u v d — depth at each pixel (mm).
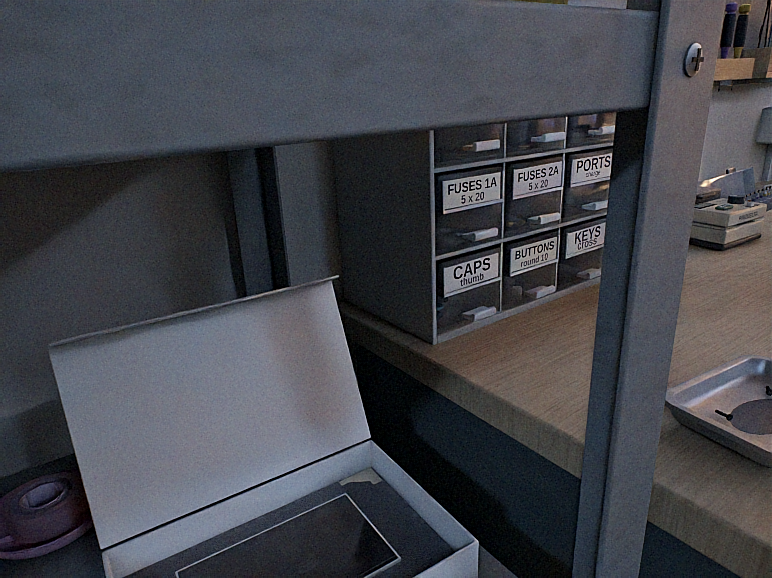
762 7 979
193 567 336
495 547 495
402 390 563
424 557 338
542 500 428
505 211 623
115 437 335
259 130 100
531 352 478
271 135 101
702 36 171
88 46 81
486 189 485
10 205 418
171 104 90
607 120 587
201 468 357
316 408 400
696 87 177
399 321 536
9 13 75
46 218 434
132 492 336
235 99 96
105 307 477
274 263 533
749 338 484
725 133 1056
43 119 80
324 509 378
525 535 456
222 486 362
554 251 566
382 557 337
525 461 434
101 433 331
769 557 272
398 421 585
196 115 93
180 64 89
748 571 282
